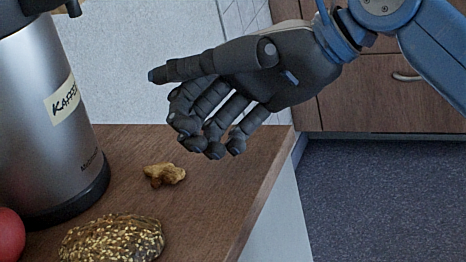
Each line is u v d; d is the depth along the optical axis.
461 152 2.332
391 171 2.328
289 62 0.832
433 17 0.751
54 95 0.860
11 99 0.828
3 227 0.836
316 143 2.544
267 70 0.864
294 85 0.871
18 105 0.834
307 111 2.380
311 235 2.160
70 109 0.886
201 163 0.960
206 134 0.903
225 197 0.889
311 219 2.219
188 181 0.933
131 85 1.531
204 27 1.839
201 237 0.836
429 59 0.754
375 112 2.299
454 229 2.054
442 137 2.386
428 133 2.404
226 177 0.923
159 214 0.889
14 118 0.838
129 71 1.523
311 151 2.511
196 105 0.911
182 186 0.927
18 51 0.814
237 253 0.827
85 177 0.919
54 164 0.882
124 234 0.808
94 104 1.410
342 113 2.341
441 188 2.210
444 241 2.024
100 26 1.426
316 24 0.813
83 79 1.377
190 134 0.857
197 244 0.828
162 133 1.044
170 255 0.822
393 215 2.156
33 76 0.834
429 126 2.263
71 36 1.342
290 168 1.006
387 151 2.419
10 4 0.790
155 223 0.852
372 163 2.383
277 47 0.827
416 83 2.197
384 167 2.353
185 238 0.841
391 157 2.388
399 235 2.081
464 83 0.740
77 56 1.359
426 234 2.062
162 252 0.829
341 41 0.800
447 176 2.250
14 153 0.858
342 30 0.801
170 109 0.884
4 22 0.790
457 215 2.098
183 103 0.885
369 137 2.479
